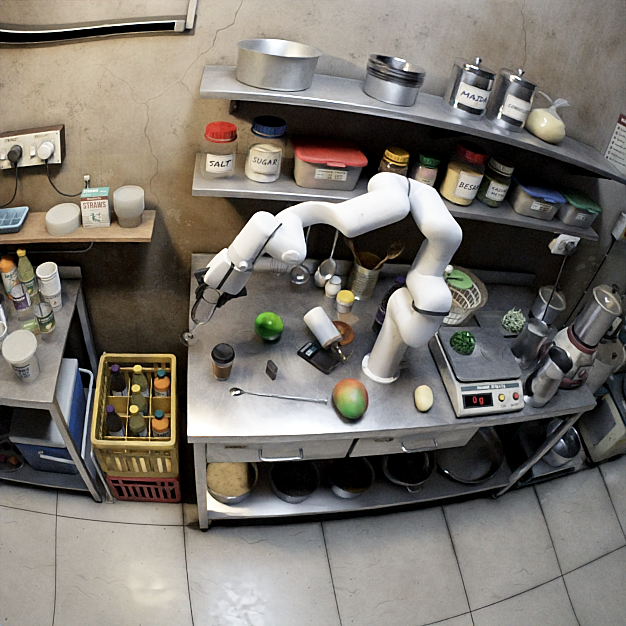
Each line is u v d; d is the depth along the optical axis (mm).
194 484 1935
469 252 1828
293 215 1122
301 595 1652
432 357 1562
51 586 1388
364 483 1848
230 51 1137
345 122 1361
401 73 1053
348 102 1065
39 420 1527
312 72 1056
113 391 1736
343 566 1780
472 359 1455
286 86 1032
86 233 1309
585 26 1127
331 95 1084
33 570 1409
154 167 1358
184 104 1230
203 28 1067
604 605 1677
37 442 1469
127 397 1739
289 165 1378
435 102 1252
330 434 1283
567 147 1330
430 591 1729
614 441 2120
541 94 1334
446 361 1466
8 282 1371
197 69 1158
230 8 1036
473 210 1408
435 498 1900
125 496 1763
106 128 1224
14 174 1233
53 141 1152
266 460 1284
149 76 1139
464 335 1466
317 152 1247
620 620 1635
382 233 1696
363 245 1723
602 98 1339
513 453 2352
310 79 1070
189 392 1284
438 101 1271
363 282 1652
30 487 1686
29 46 945
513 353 1591
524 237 1812
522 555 1891
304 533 1868
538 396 1435
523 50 1206
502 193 1410
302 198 1269
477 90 1128
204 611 1516
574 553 1898
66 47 988
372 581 1743
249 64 996
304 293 1673
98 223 1330
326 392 1378
